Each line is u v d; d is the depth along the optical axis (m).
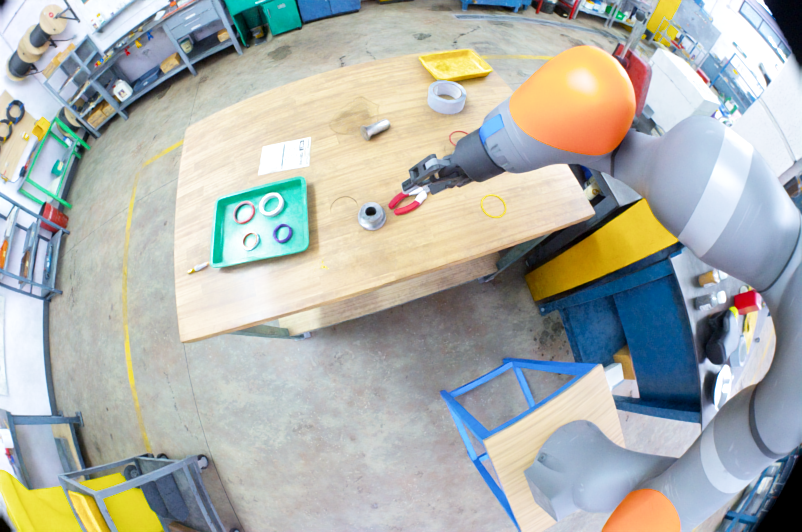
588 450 0.404
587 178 1.040
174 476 0.918
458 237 0.590
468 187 0.627
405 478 1.130
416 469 1.144
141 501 0.856
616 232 0.689
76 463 0.868
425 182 0.413
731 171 0.083
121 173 1.906
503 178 0.631
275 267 0.590
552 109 0.226
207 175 0.688
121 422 1.204
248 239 0.611
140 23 1.545
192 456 1.026
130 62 1.942
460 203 0.615
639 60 0.469
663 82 0.613
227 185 0.670
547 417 0.545
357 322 1.392
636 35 0.424
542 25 2.349
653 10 2.136
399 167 0.652
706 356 0.400
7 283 0.906
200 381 1.316
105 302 1.495
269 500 1.092
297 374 1.322
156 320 1.437
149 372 1.330
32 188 1.327
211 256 0.575
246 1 1.761
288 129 0.716
